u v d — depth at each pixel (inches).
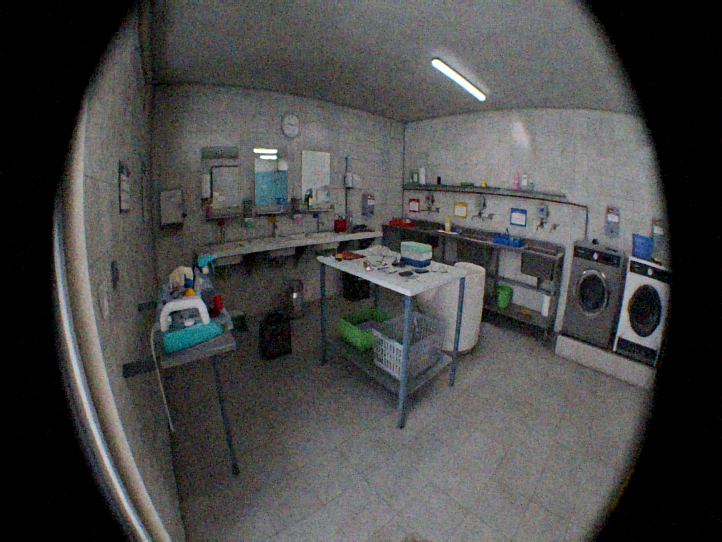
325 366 103.99
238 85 116.61
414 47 88.01
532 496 48.35
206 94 107.49
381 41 85.75
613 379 80.30
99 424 19.60
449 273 81.27
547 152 119.59
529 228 134.41
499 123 139.37
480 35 72.07
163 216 100.70
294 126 140.92
